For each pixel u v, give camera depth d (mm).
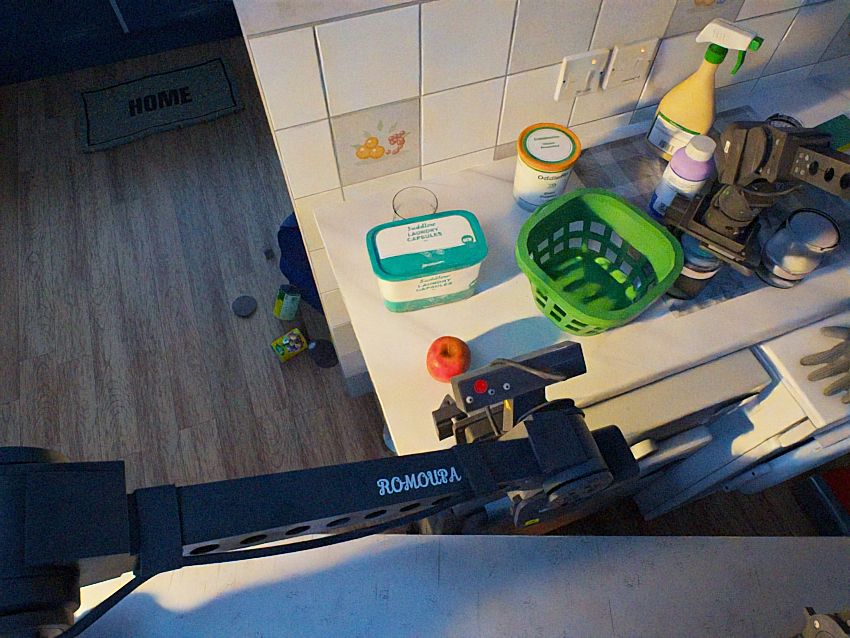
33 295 2018
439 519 994
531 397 519
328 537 324
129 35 2603
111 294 2022
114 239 2148
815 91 1238
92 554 259
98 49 2605
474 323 933
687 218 845
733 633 678
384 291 886
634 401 919
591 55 966
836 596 699
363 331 923
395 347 909
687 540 732
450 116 983
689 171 922
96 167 2336
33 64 2557
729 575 711
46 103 2534
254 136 2435
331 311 1359
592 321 799
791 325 945
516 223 1041
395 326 929
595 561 718
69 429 1768
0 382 1846
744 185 715
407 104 928
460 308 947
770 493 1686
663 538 733
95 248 2125
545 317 940
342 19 771
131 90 2564
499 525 990
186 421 1785
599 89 1058
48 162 2349
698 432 1071
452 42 861
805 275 938
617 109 1123
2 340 1925
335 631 676
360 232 1027
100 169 2331
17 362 1883
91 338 1932
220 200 2250
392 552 722
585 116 1106
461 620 684
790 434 983
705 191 1084
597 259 987
